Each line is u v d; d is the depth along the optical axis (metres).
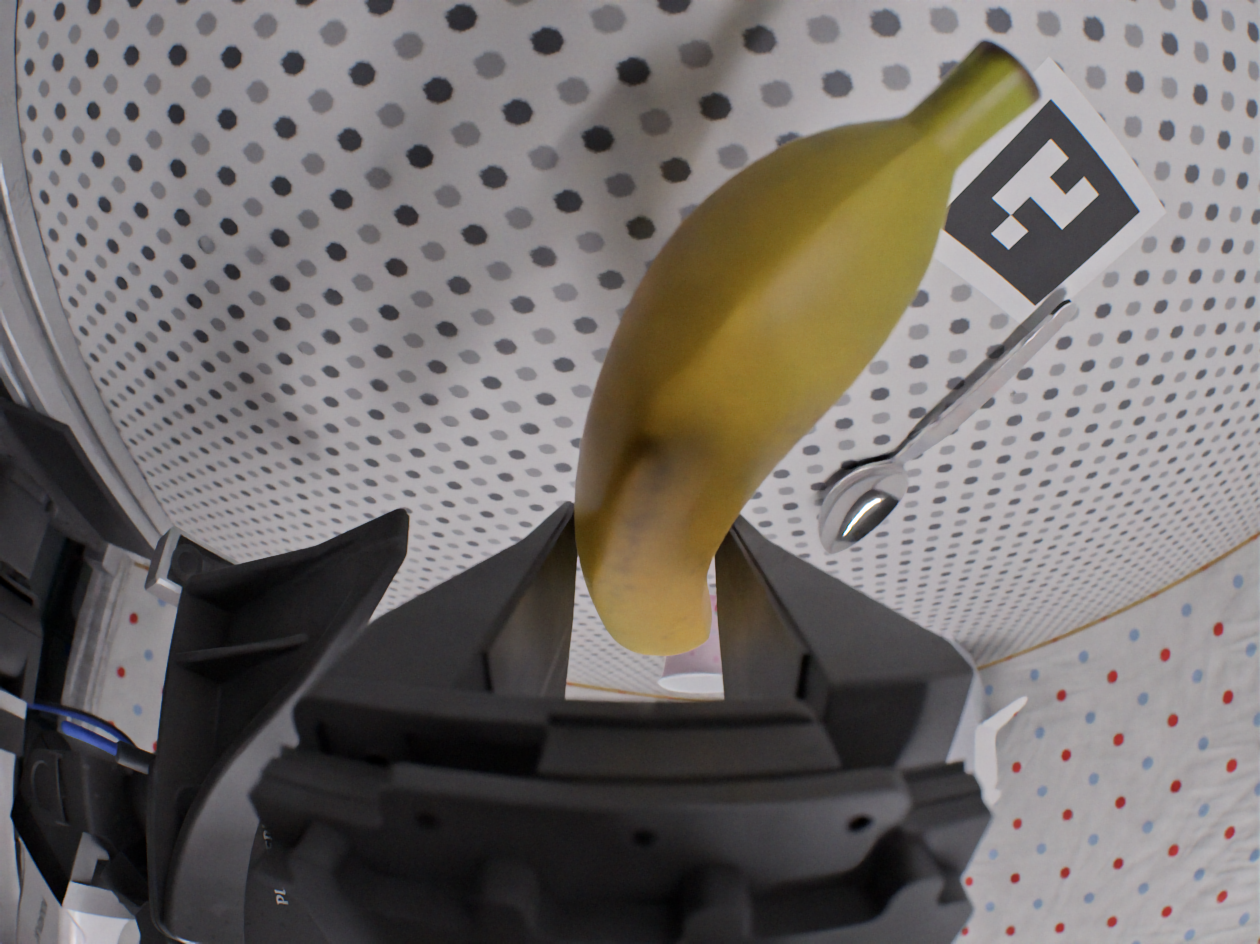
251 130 0.125
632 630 0.143
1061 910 0.353
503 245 0.170
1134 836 0.320
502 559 0.100
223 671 0.118
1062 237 0.138
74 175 0.117
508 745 0.059
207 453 0.289
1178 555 0.334
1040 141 0.113
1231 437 0.200
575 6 0.104
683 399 0.077
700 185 0.148
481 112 0.130
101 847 0.127
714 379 0.074
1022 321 0.172
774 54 0.111
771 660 0.083
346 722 0.057
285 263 0.173
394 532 0.116
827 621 0.077
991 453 0.243
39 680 1.203
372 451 0.276
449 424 0.253
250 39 0.098
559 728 0.057
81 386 0.213
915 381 0.208
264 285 0.181
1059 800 0.432
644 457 0.087
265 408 0.248
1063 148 0.112
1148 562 0.346
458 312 0.195
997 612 0.436
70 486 0.245
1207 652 0.324
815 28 0.103
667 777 0.050
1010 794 0.497
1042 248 0.144
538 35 0.111
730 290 0.067
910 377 0.206
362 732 0.057
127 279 0.169
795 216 0.061
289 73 0.111
